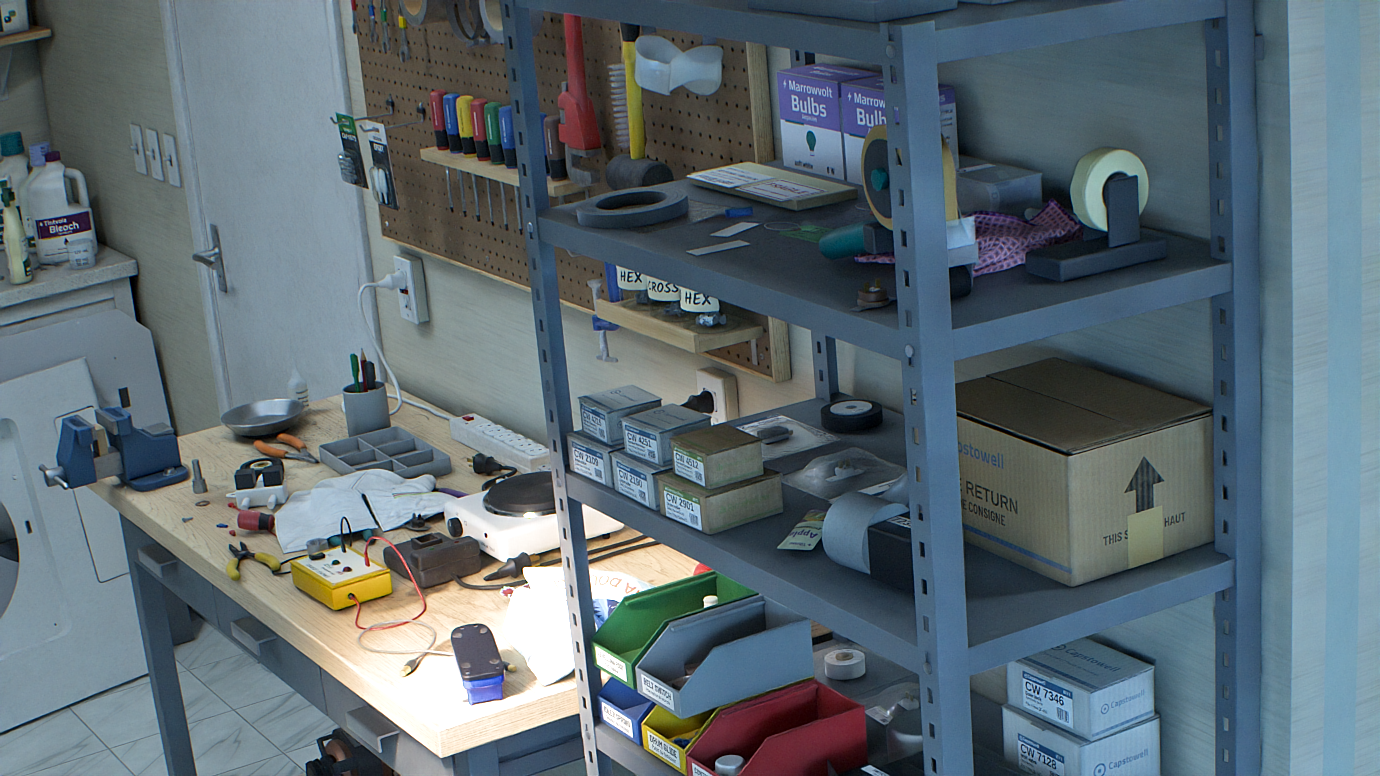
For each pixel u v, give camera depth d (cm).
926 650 238.4
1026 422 253.3
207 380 549.8
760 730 297.7
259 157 481.3
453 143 384.6
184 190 526.8
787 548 264.9
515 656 327.1
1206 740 276.8
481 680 310.9
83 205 576.4
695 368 353.0
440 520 379.0
